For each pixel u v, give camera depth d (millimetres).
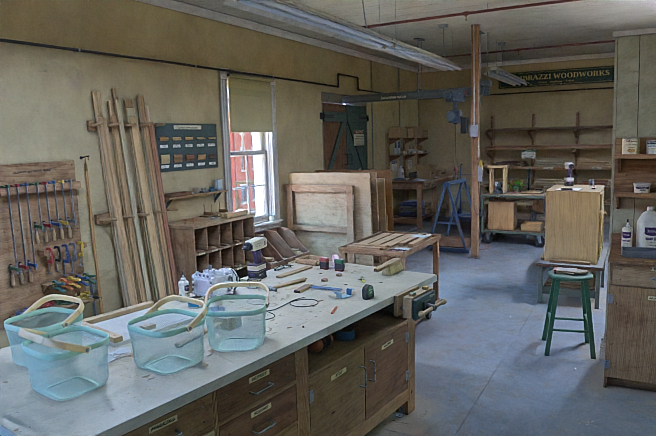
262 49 7035
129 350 2164
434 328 4898
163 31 5571
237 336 2160
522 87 10830
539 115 10742
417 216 10336
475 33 7295
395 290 3028
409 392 3347
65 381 1939
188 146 5944
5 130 4202
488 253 7984
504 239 9031
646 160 3731
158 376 1975
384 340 3064
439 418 3303
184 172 5928
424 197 12172
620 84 3760
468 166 11589
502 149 10632
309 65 8035
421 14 6631
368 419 2977
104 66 4974
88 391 1839
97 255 5002
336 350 2822
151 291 5588
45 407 1744
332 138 8734
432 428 3190
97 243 4997
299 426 2489
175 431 1919
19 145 4308
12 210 4262
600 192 5257
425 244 4758
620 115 3787
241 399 2180
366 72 9681
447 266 7258
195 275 2947
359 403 2893
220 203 6462
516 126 10990
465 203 11728
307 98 8026
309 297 2944
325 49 8415
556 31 7862
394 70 10754
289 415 2429
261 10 4031
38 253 4452
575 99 10375
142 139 5404
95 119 4919
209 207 6299
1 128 4173
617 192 3677
